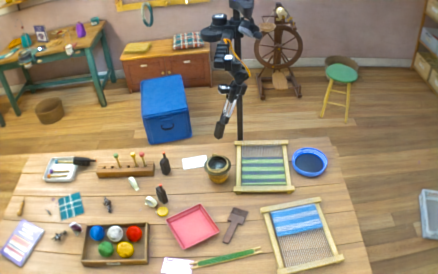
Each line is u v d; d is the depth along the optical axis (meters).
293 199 1.499
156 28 3.419
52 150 2.942
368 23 3.381
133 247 1.344
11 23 3.181
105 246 1.272
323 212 1.431
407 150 2.677
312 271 1.221
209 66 3.333
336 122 3.010
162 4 3.192
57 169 1.712
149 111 2.757
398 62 3.712
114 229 1.336
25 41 2.951
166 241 1.371
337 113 3.109
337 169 1.615
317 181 1.568
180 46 3.197
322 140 1.777
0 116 3.205
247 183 1.546
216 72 3.763
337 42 3.565
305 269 1.204
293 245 1.320
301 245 1.317
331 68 2.854
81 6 3.165
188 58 3.261
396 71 3.674
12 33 3.271
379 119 3.012
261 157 1.665
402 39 3.496
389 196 2.329
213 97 3.400
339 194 1.498
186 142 2.922
